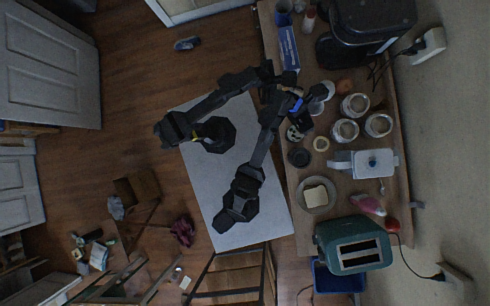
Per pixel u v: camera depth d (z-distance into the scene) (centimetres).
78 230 133.4
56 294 186.1
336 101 84.3
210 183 103.6
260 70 55.4
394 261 100.0
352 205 85.5
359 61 76.8
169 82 186.4
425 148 68.7
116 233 128.4
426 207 72.2
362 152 62.9
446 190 61.9
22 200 199.5
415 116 71.1
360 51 74.6
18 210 194.5
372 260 69.0
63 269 219.9
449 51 52.9
